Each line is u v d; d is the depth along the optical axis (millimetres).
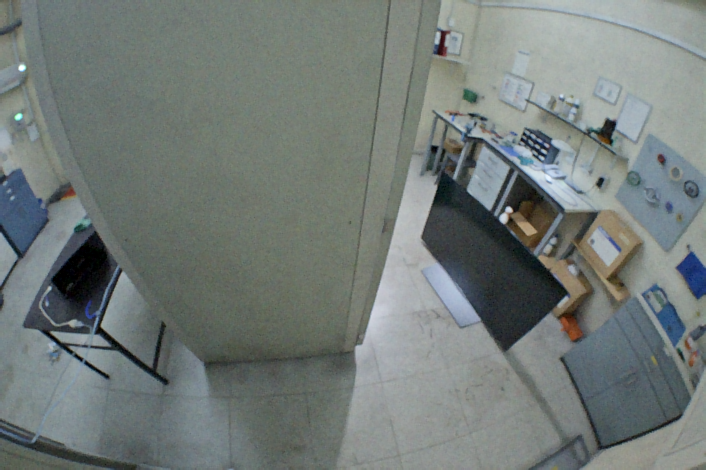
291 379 1428
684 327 728
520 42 1909
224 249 797
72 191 2724
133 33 324
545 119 1925
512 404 1322
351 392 1399
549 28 1499
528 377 1449
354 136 613
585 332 1662
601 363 1139
